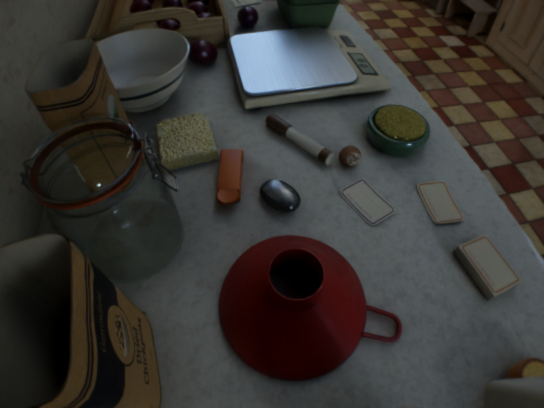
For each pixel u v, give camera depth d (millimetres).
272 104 468
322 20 606
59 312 239
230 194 361
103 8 614
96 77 308
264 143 435
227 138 441
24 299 202
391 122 408
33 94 265
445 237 347
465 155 420
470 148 1530
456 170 404
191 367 273
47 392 197
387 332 289
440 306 302
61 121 292
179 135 419
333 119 463
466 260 318
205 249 341
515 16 1863
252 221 360
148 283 319
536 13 1711
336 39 559
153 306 305
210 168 409
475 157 1494
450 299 306
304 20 599
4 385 158
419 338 285
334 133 446
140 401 211
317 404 255
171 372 270
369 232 351
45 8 436
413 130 401
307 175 400
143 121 464
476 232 350
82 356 149
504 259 314
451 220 356
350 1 2553
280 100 465
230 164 387
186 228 356
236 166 385
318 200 377
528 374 244
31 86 282
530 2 1727
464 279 318
